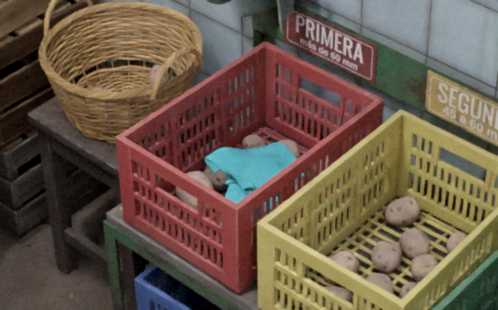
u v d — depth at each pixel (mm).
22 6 2644
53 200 2738
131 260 2624
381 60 2262
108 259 2420
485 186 2189
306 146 2496
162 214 2218
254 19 2452
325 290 1995
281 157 2360
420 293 1906
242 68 2392
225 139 2449
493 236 2056
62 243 2811
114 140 2514
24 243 2959
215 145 2440
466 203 2248
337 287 2125
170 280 2508
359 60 2299
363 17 2294
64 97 2471
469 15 2113
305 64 2368
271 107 2498
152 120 2244
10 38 2655
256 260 2176
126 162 2214
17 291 2833
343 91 2328
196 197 2114
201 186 2095
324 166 2220
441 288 1979
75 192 3045
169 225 2318
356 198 2241
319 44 2353
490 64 2133
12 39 2661
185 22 2587
